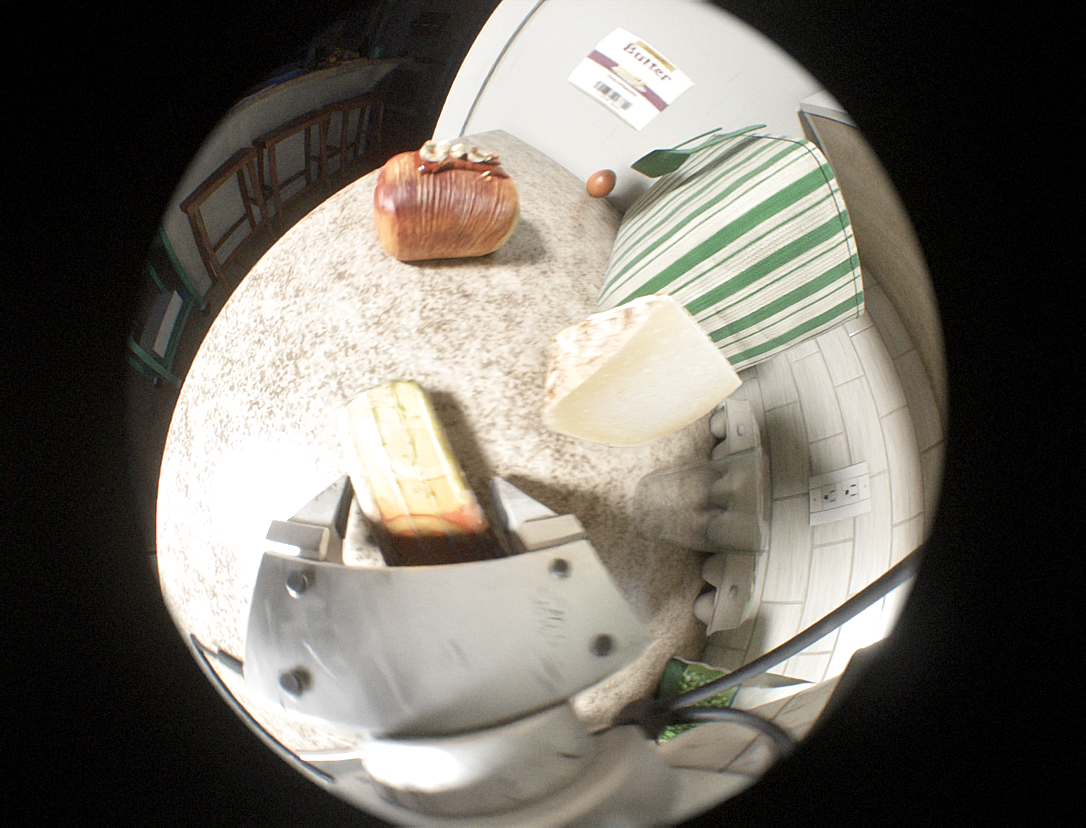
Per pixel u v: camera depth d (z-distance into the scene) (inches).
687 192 5.12
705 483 10.02
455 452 4.63
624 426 5.62
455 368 5.05
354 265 4.19
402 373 4.42
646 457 7.68
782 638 3.97
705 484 10.00
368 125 40.74
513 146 9.73
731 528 7.87
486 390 5.31
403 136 48.55
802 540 6.20
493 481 4.34
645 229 6.84
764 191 2.48
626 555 6.23
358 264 4.25
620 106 3.25
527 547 2.98
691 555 8.19
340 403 3.62
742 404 9.88
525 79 6.71
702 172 4.82
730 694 2.68
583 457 6.25
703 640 7.92
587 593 2.19
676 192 5.90
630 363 3.68
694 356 3.62
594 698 4.23
